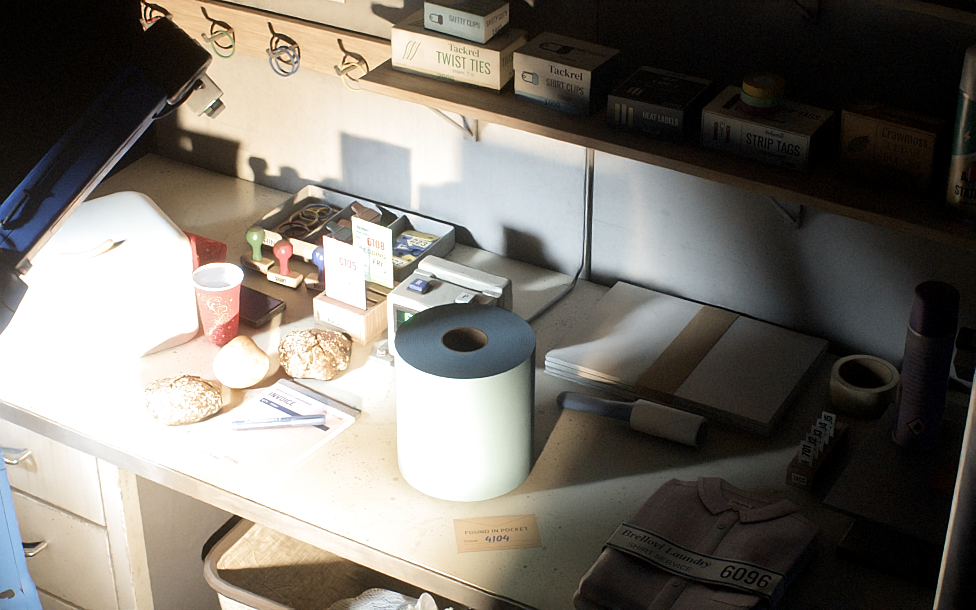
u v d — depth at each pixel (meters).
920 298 2.385
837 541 2.447
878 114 2.478
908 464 2.468
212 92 2.460
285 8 3.084
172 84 2.314
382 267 2.886
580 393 2.709
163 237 2.792
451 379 2.419
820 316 2.820
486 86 2.758
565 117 2.689
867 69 2.584
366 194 3.184
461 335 2.529
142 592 2.846
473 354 2.467
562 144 2.922
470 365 2.445
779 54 2.647
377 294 2.879
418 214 3.145
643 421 2.633
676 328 2.840
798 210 2.741
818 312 2.819
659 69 2.703
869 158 2.502
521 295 2.979
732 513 2.437
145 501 2.790
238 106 3.244
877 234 2.701
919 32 2.515
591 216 2.960
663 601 2.274
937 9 2.223
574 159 2.923
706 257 2.880
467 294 2.741
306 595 3.172
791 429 2.666
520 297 2.973
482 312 2.556
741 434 2.655
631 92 2.635
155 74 2.315
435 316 2.547
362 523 2.481
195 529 2.935
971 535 0.082
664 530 2.399
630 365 2.753
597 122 2.676
